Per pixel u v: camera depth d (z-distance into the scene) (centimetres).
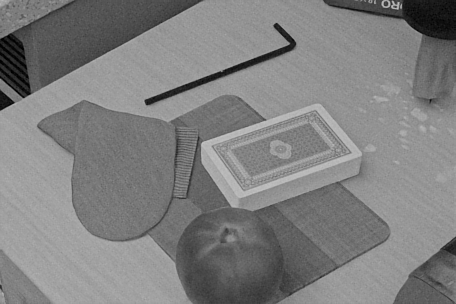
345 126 72.8
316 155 68.5
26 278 67.8
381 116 73.0
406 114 72.9
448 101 73.3
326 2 80.9
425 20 66.0
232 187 67.5
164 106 76.0
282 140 69.7
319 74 76.5
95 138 72.4
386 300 63.0
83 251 68.0
